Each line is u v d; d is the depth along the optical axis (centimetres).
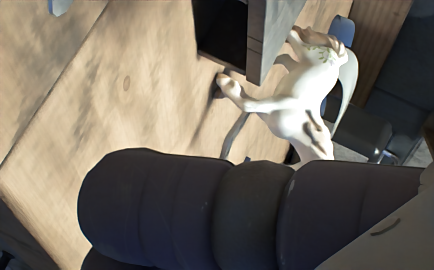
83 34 28.7
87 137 34.4
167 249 9.5
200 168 9.6
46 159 30.9
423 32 131.7
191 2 40.1
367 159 132.8
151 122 43.5
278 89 54.4
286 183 9.2
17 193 29.7
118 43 32.6
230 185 9.3
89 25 28.8
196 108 52.9
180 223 9.3
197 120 55.0
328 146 52.9
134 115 39.7
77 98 31.1
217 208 9.2
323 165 9.1
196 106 52.6
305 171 9.0
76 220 38.5
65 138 31.9
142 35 35.1
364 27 134.0
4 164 27.6
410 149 172.4
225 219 9.1
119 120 37.7
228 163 9.9
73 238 39.5
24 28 24.1
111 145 38.3
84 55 29.7
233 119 69.5
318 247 8.5
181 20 39.8
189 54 44.5
